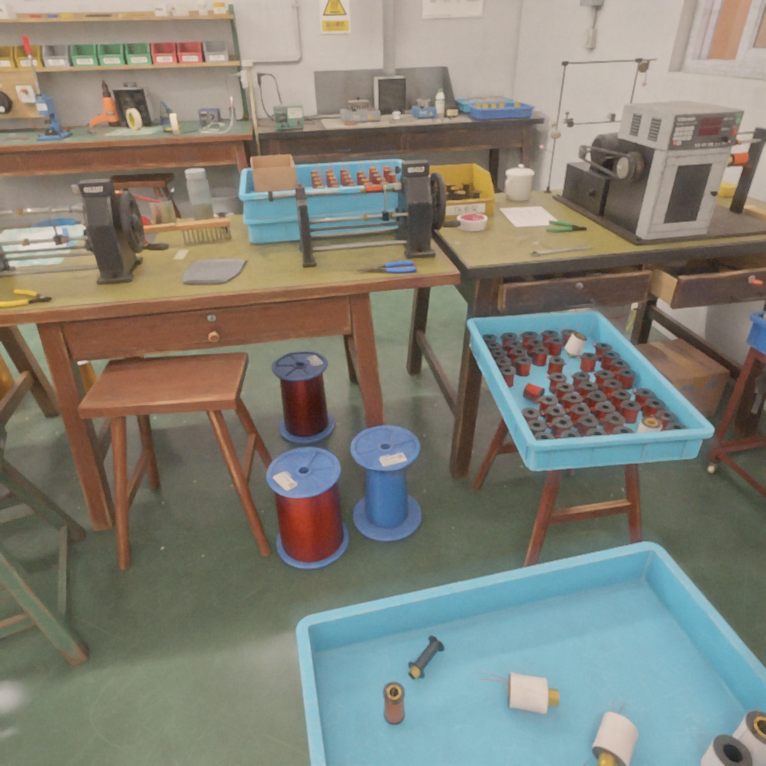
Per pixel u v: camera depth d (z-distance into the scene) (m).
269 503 1.778
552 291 1.528
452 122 3.403
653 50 2.527
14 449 2.044
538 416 1.186
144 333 1.434
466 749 0.677
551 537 1.634
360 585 1.508
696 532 1.639
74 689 1.289
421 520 1.702
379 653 0.783
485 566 1.552
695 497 1.759
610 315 2.286
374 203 1.683
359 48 3.712
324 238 1.717
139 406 1.350
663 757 0.666
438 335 2.724
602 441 1.063
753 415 1.955
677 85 2.404
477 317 1.577
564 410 1.200
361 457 1.535
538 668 0.760
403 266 1.507
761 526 1.653
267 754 1.163
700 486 1.800
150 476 1.801
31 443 2.072
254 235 1.668
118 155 3.201
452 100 3.712
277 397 2.294
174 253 1.638
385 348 2.625
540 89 3.617
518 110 3.459
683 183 1.512
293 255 1.601
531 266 1.489
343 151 3.405
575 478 1.844
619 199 1.676
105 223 1.385
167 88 3.639
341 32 3.642
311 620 0.753
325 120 3.558
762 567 1.530
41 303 1.351
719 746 0.633
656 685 0.737
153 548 1.634
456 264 1.556
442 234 1.700
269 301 1.409
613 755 0.636
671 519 1.683
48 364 1.423
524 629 0.809
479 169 1.929
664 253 1.541
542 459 1.090
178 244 1.707
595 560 0.826
